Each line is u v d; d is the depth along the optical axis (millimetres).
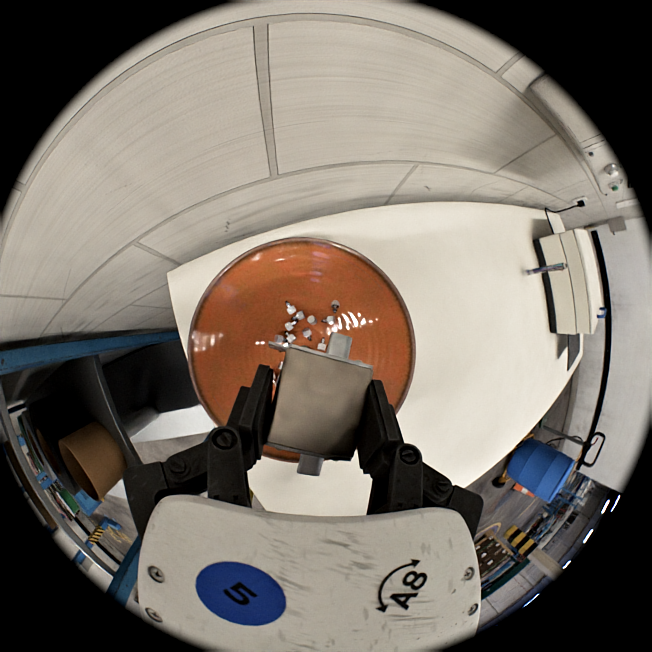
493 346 358
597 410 969
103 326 383
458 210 339
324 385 102
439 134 153
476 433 364
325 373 103
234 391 265
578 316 266
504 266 357
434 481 64
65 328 229
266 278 262
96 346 369
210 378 247
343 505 336
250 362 284
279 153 164
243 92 74
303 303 290
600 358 1050
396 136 163
